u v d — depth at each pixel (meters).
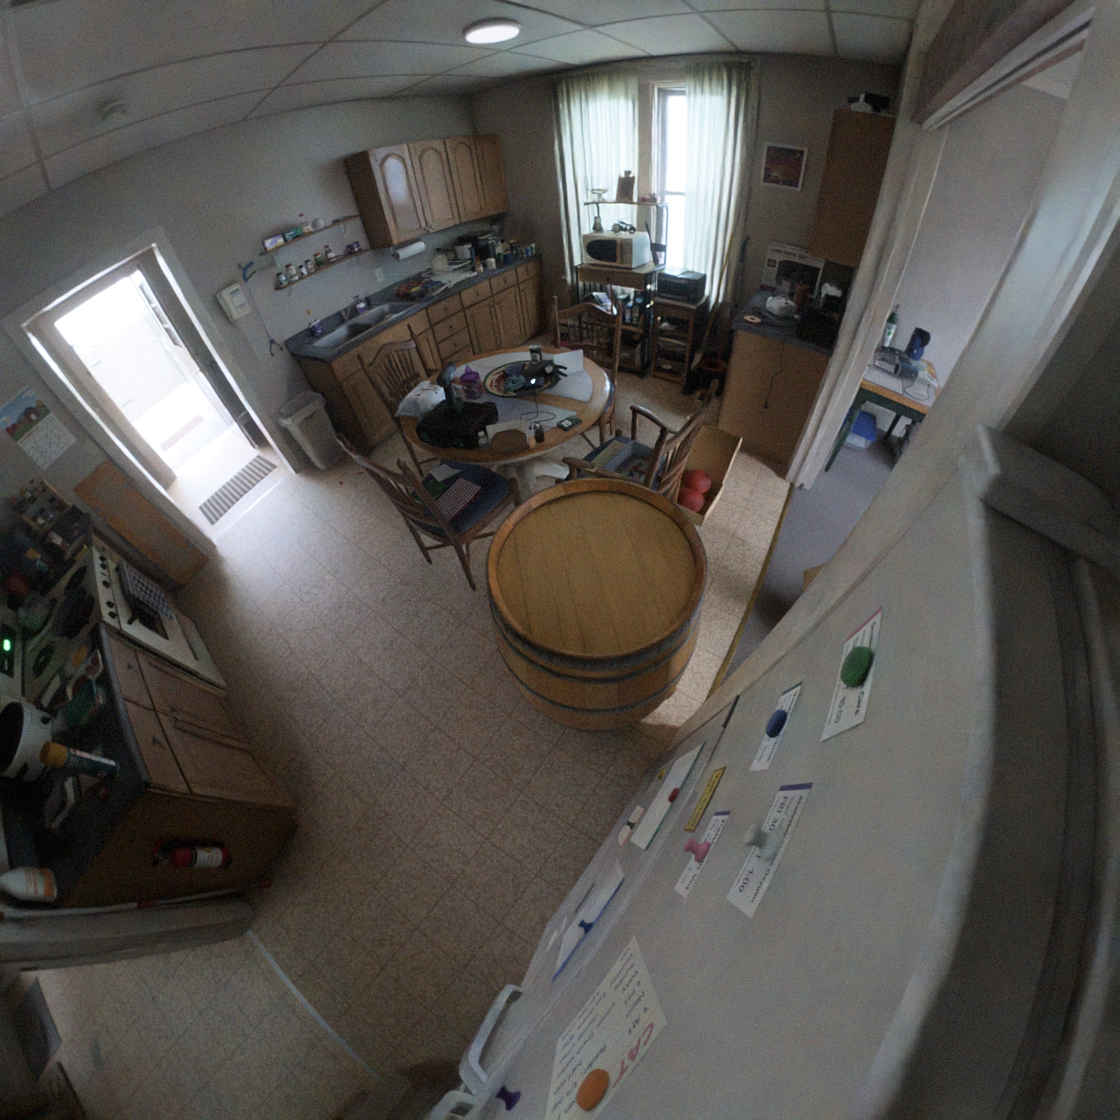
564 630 0.933
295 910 1.129
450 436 1.602
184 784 0.863
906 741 0.126
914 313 1.948
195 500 2.968
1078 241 0.082
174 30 0.371
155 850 0.708
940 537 0.170
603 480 1.181
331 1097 0.621
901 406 1.787
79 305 1.835
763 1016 0.087
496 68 1.696
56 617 1.027
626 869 0.553
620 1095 0.103
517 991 0.520
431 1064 0.762
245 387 2.276
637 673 0.913
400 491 1.482
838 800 0.153
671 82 1.674
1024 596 0.108
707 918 0.194
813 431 2.034
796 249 2.024
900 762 0.123
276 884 1.193
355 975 0.978
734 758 0.390
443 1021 0.881
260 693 1.787
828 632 0.305
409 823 1.393
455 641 1.923
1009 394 0.154
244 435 3.169
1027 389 0.138
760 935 0.132
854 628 0.250
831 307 1.794
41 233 0.813
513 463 2.206
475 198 2.740
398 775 1.525
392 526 2.451
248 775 1.245
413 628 1.986
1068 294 0.098
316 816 1.401
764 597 1.904
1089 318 0.091
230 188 1.513
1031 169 0.870
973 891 0.057
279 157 1.622
